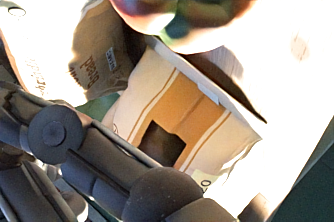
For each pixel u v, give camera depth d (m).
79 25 0.541
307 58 0.428
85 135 0.165
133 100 0.608
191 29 0.347
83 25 0.547
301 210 2.652
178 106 0.592
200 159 0.582
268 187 0.728
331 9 0.362
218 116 0.581
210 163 0.579
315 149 1.625
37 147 0.166
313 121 0.498
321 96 0.455
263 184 0.733
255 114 0.551
